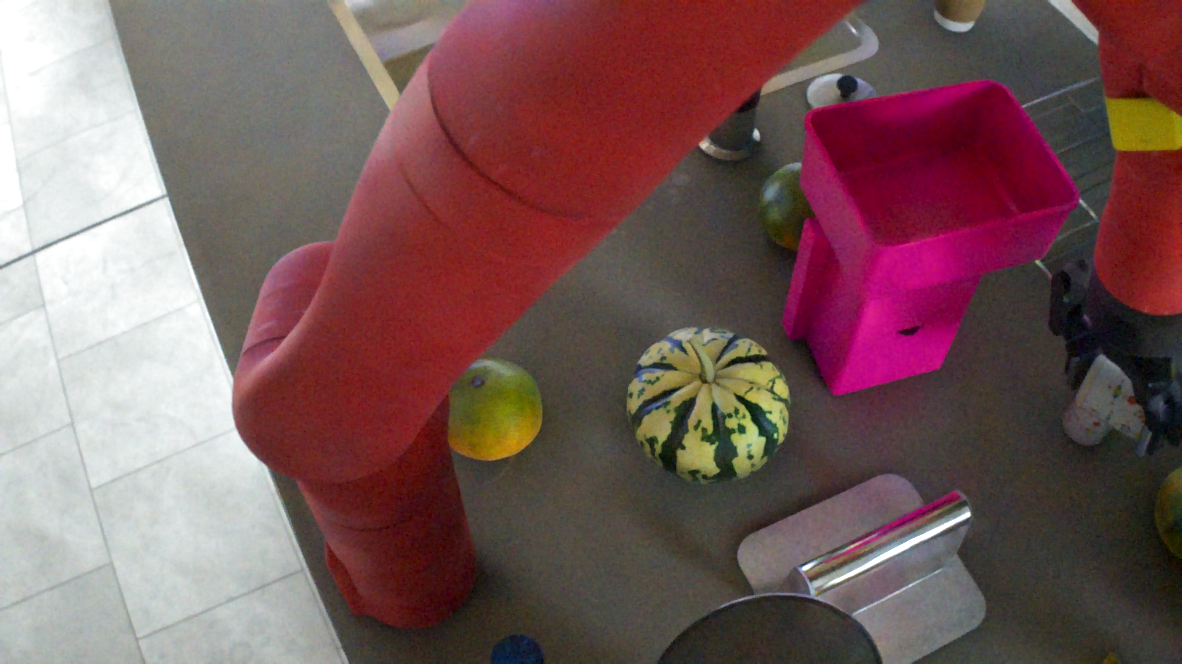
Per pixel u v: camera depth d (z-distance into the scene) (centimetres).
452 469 66.8
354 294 43.2
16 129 233.0
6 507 179.4
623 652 76.2
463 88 34.9
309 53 111.3
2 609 168.5
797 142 103.6
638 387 80.3
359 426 50.0
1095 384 72.6
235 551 175.9
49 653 164.5
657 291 93.8
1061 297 70.4
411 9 134.7
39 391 193.2
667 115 33.0
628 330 91.5
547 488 83.5
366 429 50.2
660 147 34.5
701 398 78.0
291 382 48.4
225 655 165.8
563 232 37.8
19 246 213.1
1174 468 83.6
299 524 81.7
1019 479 83.4
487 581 79.3
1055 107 107.0
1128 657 74.7
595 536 81.3
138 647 165.9
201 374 195.3
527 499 83.0
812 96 106.4
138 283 207.1
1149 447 70.1
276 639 167.5
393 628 77.2
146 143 228.7
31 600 169.7
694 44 30.3
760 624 55.0
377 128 104.9
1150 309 58.8
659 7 29.3
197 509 180.1
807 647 54.6
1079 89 108.7
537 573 79.6
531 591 78.9
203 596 171.3
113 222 216.1
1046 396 87.7
